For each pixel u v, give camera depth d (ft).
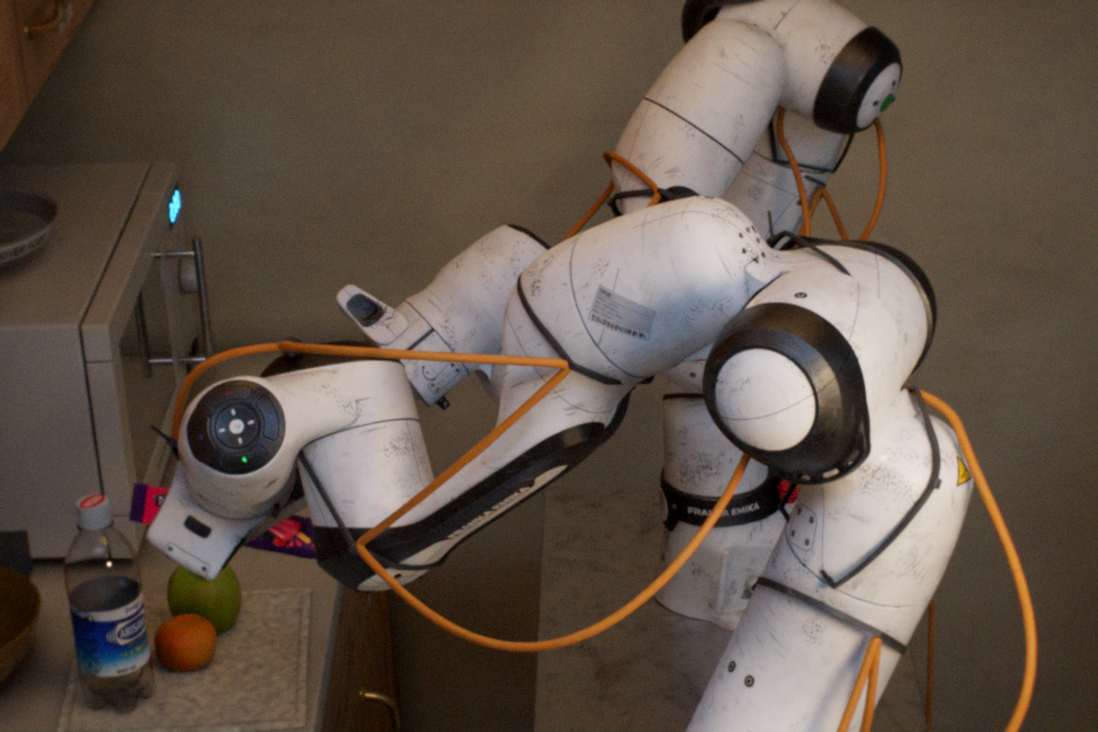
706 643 8.180
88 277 8.516
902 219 9.962
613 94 9.737
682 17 7.383
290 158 9.861
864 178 9.886
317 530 5.746
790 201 7.676
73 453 8.344
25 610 7.979
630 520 8.998
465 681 10.929
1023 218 9.957
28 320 8.186
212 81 9.723
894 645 5.225
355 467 5.690
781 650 5.279
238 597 8.038
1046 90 9.721
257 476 5.586
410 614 10.780
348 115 9.781
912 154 9.840
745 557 8.241
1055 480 10.476
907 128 9.793
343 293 6.900
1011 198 9.920
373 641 9.984
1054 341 10.194
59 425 8.298
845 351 4.886
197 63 9.691
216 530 5.994
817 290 5.009
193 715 7.615
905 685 7.888
